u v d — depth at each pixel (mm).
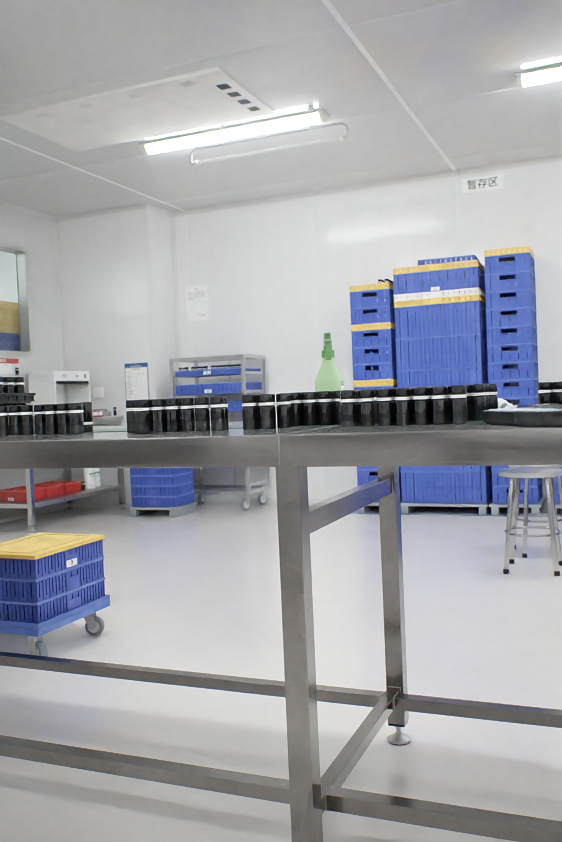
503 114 4821
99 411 6457
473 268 5563
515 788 1769
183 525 5717
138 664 2723
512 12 3507
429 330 5699
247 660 2716
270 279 6666
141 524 5849
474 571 3886
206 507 6618
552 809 1674
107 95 4206
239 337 6798
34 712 2333
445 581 3709
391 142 5273
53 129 4686
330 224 6446
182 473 6244
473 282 6036
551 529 3733
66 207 6624
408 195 6194
